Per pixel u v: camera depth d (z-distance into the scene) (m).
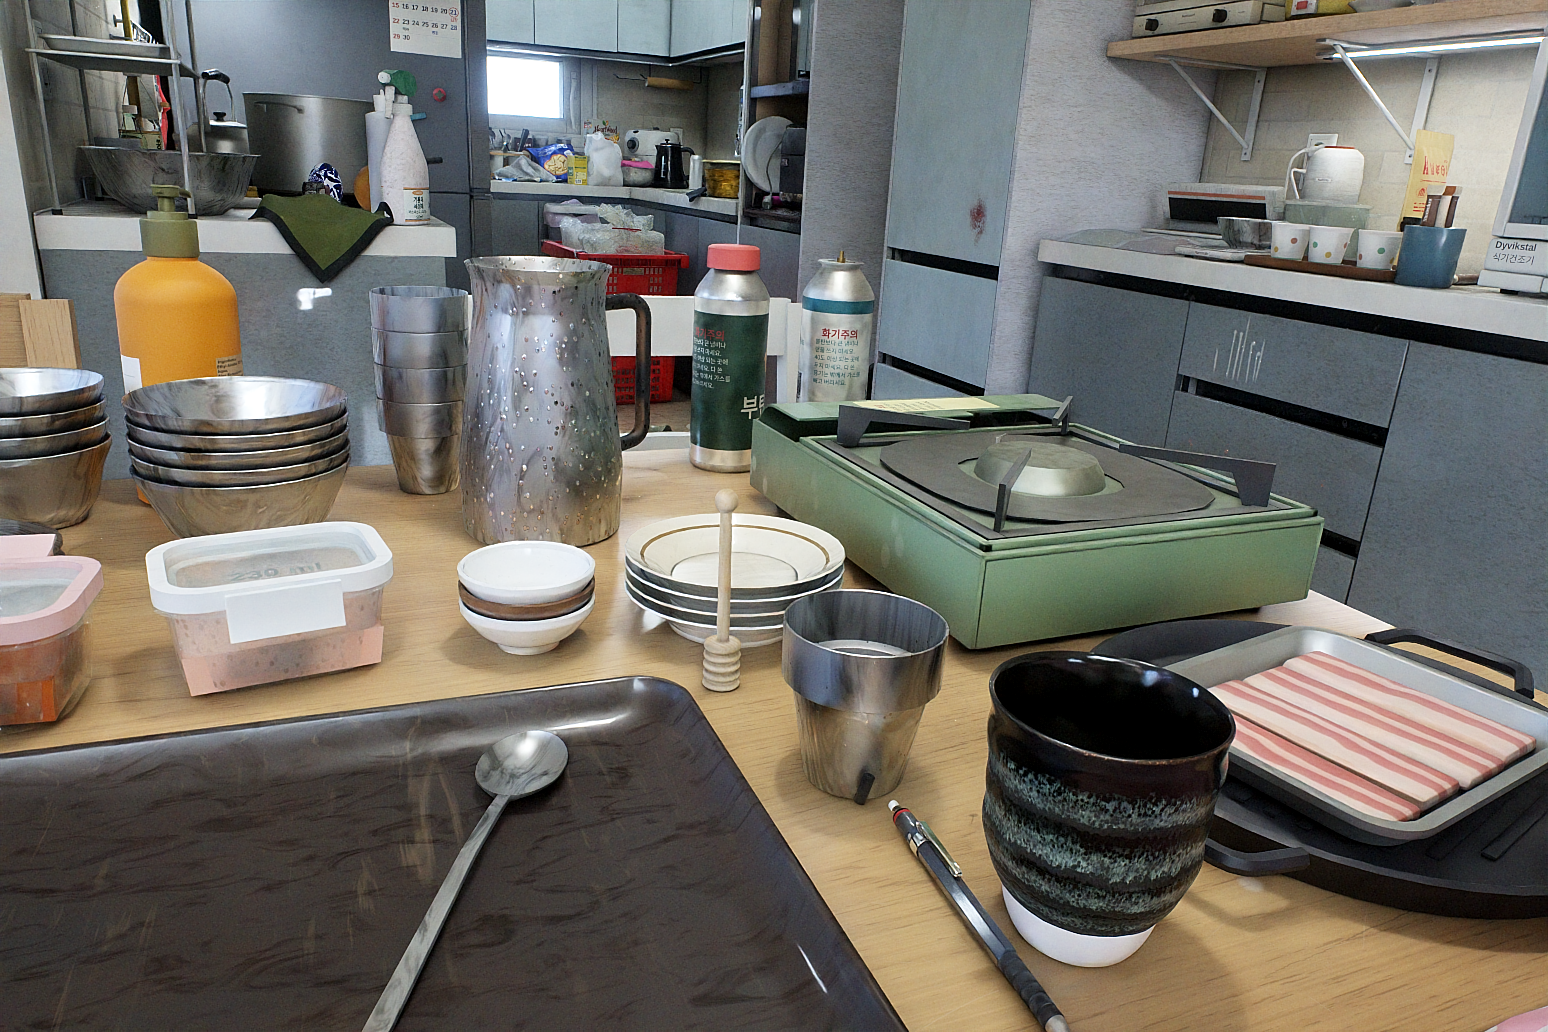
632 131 5.566
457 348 0.827
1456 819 0.434
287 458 0.678
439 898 0.374
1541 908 0.412
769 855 0.403
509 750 0.476
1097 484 0.719
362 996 0.340
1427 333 1.761
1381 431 1.850
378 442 1.897
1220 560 0.664
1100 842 0.345
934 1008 0.358
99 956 0.351
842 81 3.412
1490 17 1.692
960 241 2.733
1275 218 2.349
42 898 0.376
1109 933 0.363
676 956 0.365
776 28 3.833
